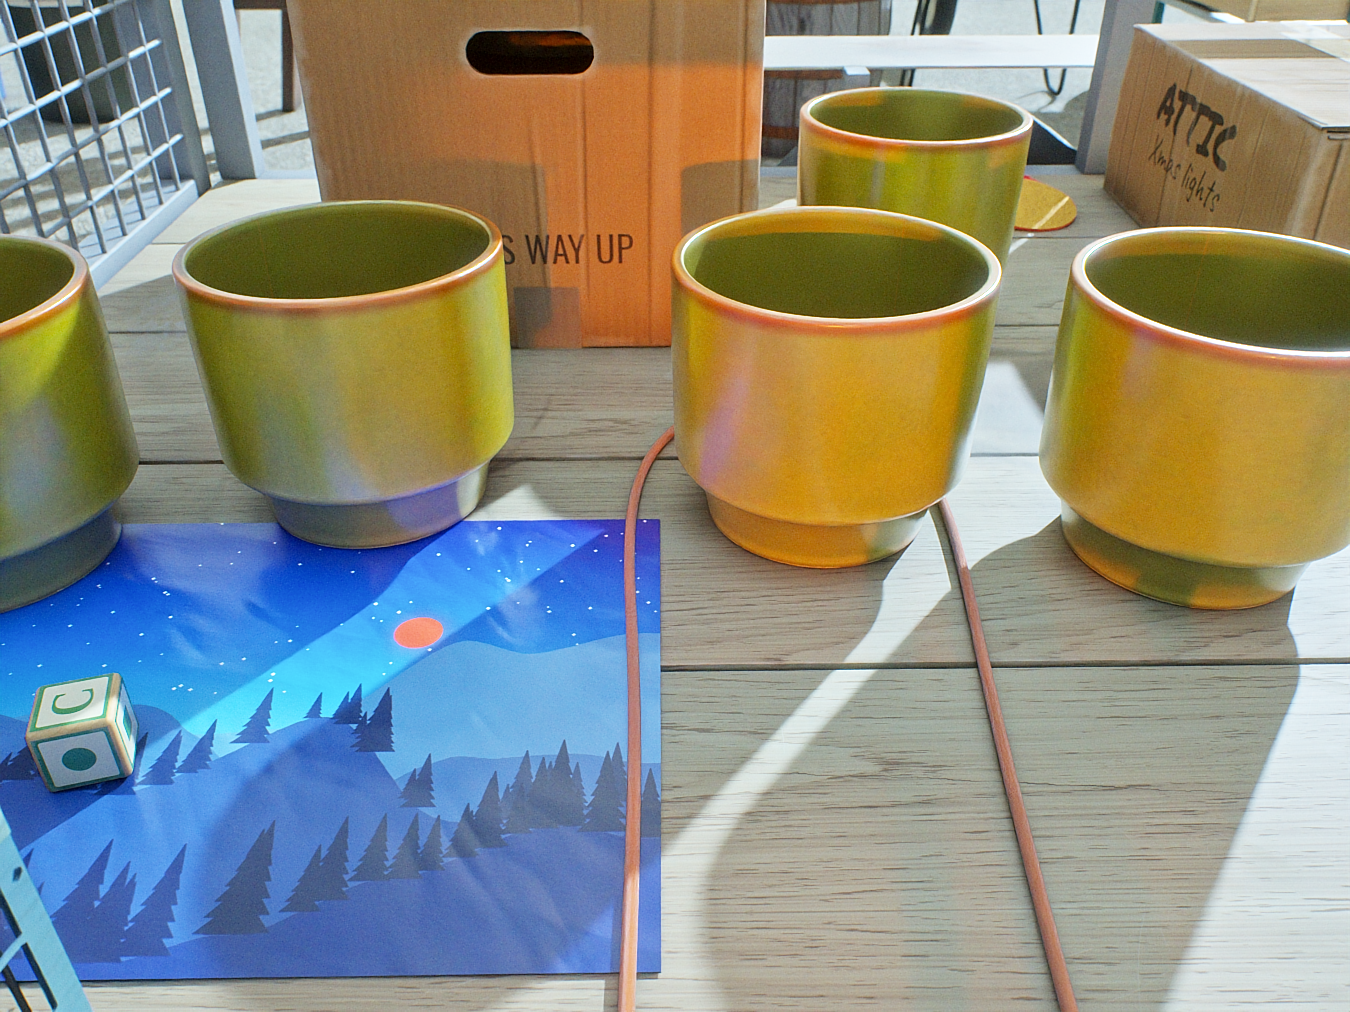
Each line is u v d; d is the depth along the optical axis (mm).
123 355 847
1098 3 4869
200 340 563
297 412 558
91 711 470
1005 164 792
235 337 544
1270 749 500
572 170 781
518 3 723
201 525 650
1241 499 523
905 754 498
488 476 698
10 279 622
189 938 418
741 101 758
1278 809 471
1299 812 469
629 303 835
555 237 807
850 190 802
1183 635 567
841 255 662
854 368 524
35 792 479
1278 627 572
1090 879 441
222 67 1163
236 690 532
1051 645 560
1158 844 455
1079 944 416
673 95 756
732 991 401
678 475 698
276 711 520
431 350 562
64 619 577
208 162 2862
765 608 586
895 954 413
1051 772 489
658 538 638
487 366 600
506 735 506
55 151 2951
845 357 521
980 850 453
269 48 4087
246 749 500
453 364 576
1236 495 522
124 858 449
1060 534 643
